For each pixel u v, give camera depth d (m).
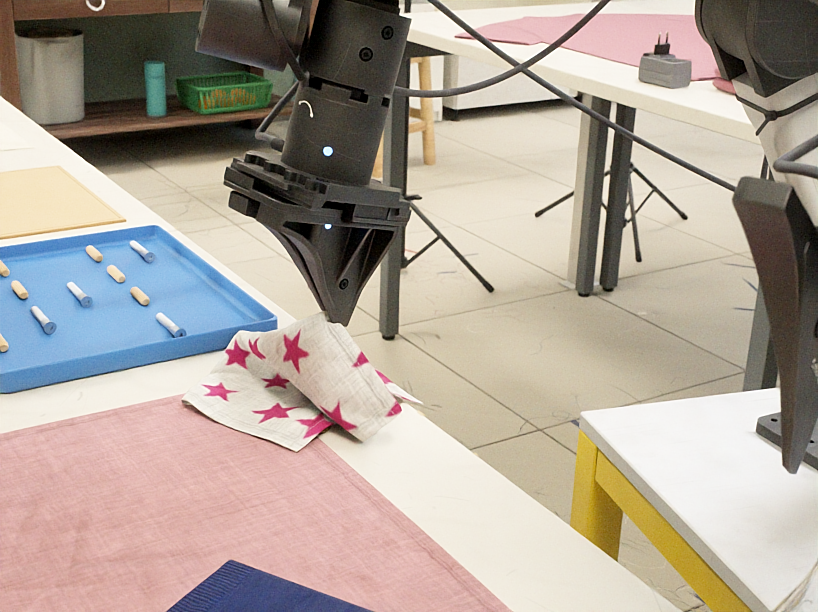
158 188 3.957
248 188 0.706
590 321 2.988
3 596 0.617
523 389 2.611
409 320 2.959
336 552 0.664
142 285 1.028
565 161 4.443
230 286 1.004
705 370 2.734
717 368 2.746
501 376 2.670
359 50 0.688
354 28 0.685
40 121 4.022
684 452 0.937
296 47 0.692
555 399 2.570
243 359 0.878
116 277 1.029
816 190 0.782
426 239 3.547
